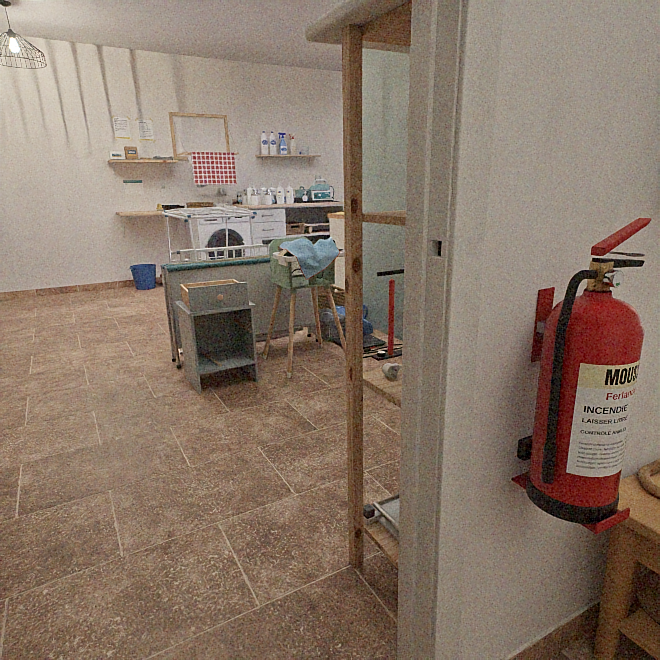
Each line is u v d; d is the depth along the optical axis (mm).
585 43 795
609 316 769
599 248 785
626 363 779
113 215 5565
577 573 1217
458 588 977
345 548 1590
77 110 5173
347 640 1279
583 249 924
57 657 1265
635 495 1106
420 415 890
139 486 1946
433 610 969
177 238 5957
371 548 1588
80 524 1742
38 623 1363
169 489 1921
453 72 695
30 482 1999
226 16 4285
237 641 1285
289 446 2207
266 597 1414
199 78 5650
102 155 5375
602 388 788
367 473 1994
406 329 888
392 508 1484
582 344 781
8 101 4896
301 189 6237
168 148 5669
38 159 5116
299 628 1316
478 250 780
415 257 816
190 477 1995
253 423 2427
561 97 800
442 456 863
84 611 1392
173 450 2200
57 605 1416
